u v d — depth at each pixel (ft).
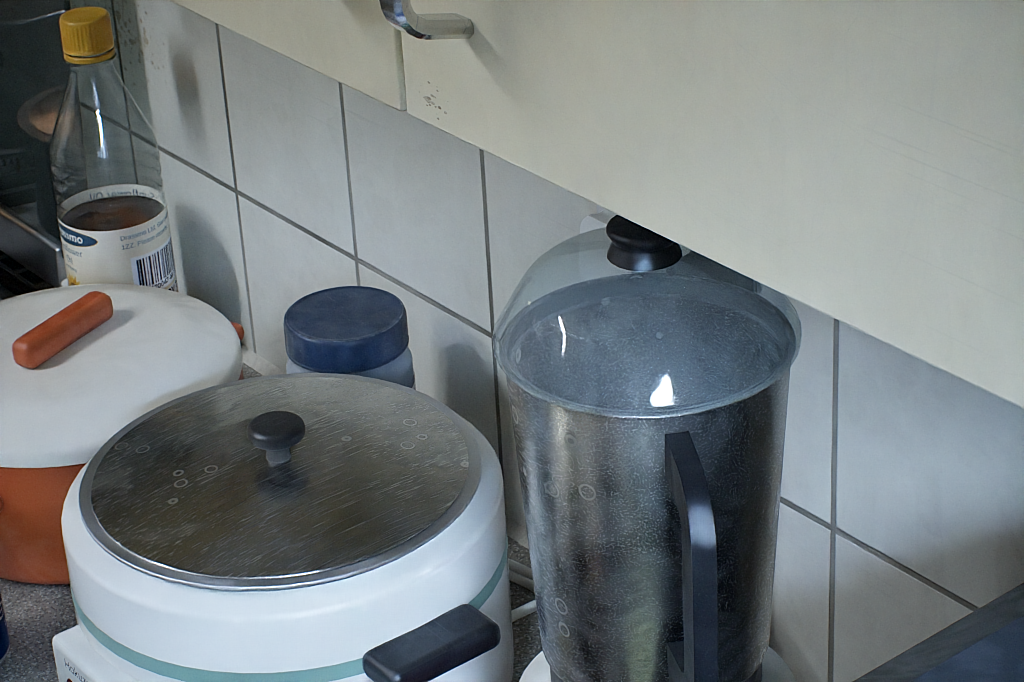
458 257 4.971
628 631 3.400
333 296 4.977
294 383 4.599
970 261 2.227
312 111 5.246
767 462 3.339
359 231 5.260
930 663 3.067
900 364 3.981
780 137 2.382
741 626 3.449
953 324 2.274
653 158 2.559
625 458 3.239
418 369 5.260
